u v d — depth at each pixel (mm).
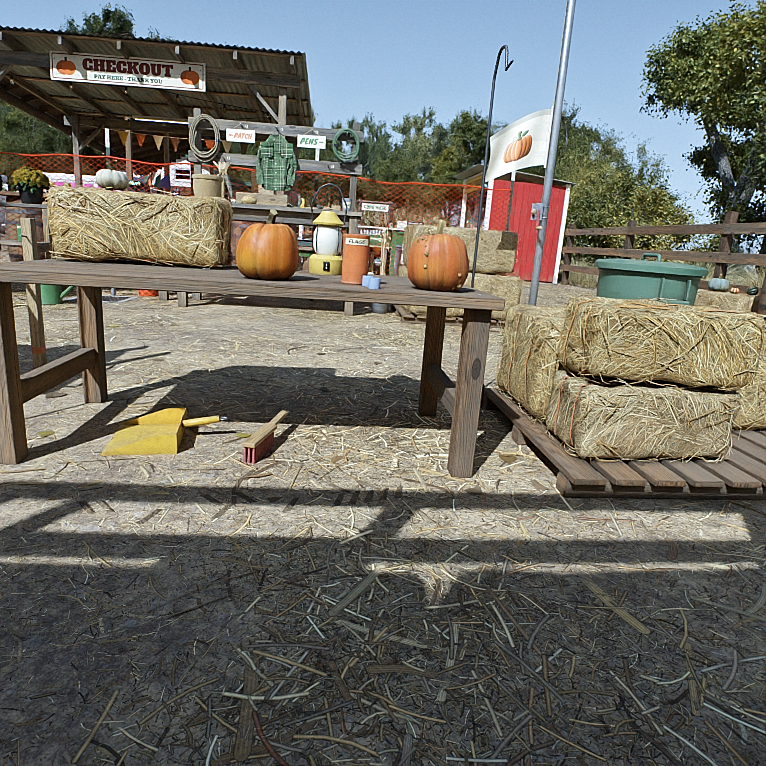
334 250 1754
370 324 4143
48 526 1104
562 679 802
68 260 1622
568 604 979
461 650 848
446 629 893
